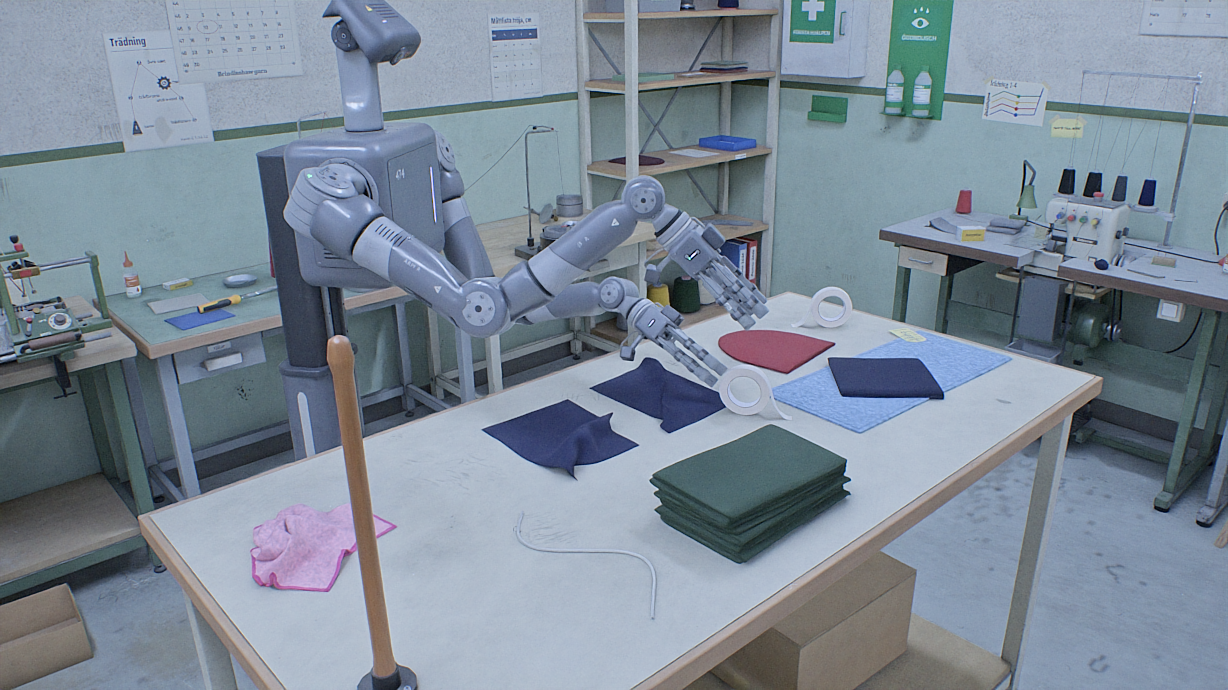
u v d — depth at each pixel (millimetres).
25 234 2690
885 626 2004
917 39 3765
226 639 1126
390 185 1594
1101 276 2881
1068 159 3442
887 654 2052
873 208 4145
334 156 1554
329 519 1347
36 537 2603
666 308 1738
